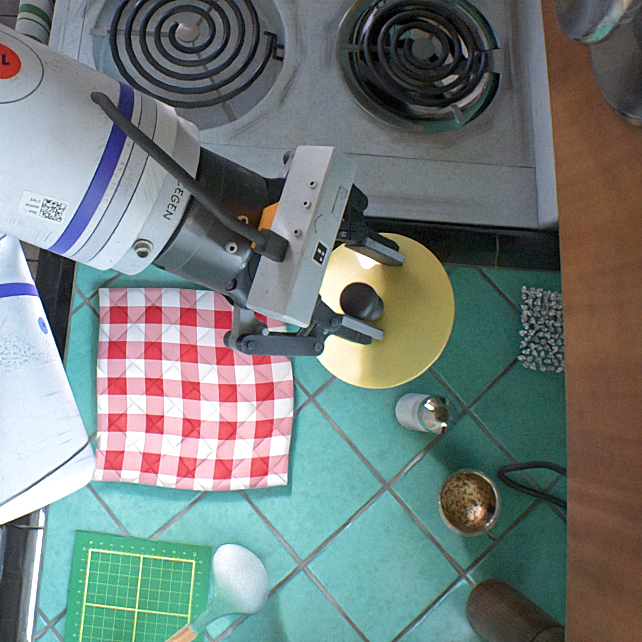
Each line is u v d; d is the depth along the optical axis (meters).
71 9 0.750
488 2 0.735
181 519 0.606
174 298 0.648
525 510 0.597
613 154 0.203
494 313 0.644
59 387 0.376
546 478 0.602
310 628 0.577
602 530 0.189
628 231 0.192
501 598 0.534
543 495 0.592
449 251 0.657
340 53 0.719
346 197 0.331
